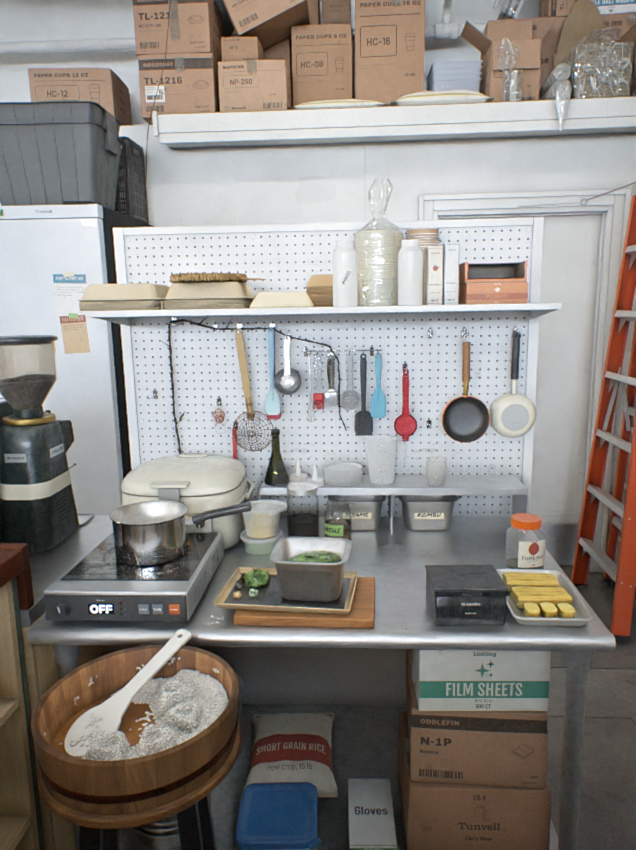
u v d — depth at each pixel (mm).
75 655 1422
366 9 3405
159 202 3542
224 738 1069
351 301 1669
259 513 1791
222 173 3495
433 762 1480
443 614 1340
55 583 1401
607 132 3332
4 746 1471
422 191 3454
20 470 1746
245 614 1365
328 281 1814
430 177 3439
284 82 3270
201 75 3291
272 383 1944
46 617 1371
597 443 3370
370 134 3243
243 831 1527
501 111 3186
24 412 1773
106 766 954
